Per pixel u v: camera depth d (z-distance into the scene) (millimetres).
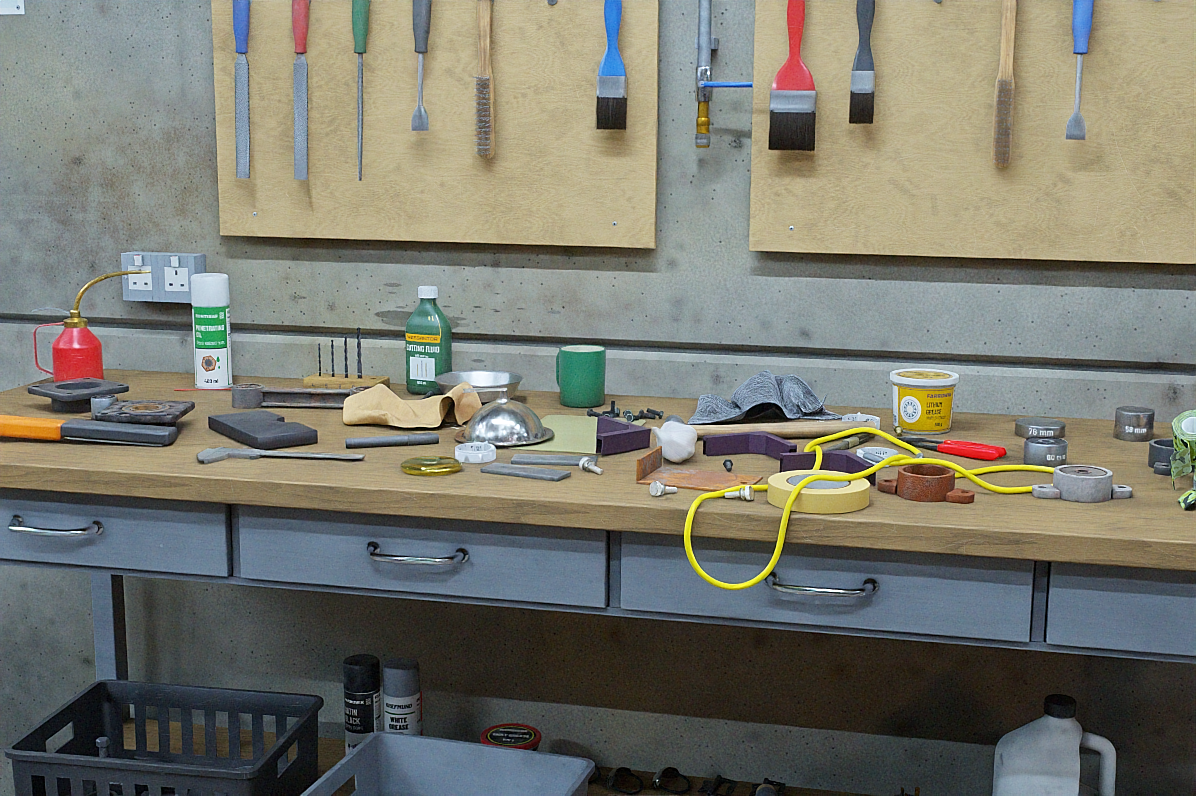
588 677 2883
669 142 2670
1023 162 2511
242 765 2797
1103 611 1963
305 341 2893
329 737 3028
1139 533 1901
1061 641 1982
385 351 2856
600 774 2792
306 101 2726
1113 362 2575
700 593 2078
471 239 2743
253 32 2765
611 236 2686
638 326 2741
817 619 2049
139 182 2906
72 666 3130
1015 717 2715
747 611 2068
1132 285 2542
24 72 2918
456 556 2125
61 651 3129
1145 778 2684
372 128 2747
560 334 2776
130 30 2855
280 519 2199
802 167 2592
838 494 1974
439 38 2691
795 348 2689
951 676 2728
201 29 2824
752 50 2611
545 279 2763
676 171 2676
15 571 3120
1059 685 2688
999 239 2541
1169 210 2475
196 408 2612
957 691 2730
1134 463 2269
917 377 2453
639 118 2638
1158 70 2441
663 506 2012
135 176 2906
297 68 2722
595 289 2746
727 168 2656
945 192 2547
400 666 2781
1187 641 1946
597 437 2279
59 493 2271
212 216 2885
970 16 2489
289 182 2801
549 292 2766
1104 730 2685
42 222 2966
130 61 2866
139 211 2917
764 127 2594
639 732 2880
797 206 2605
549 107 2669
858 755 2792
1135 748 2678
